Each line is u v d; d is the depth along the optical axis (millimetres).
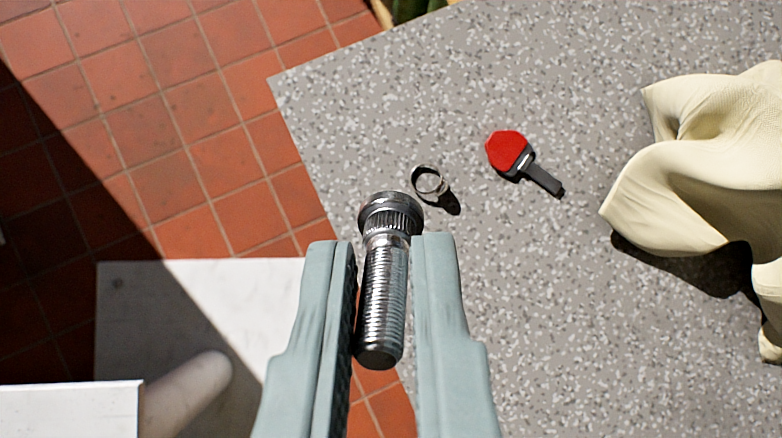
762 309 275
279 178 1166
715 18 297
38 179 1116
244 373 1113
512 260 275
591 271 279
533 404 270
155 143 1144
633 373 277
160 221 1136
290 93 270
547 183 276
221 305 1119
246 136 1166
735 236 264
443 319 96
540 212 278
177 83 1159
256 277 1130
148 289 1106
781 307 251
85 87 1140
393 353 104
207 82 1166
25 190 1112
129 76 1151
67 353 1096
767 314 269
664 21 294
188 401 841
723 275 286
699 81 252
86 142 1131
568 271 277
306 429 81
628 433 274
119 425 416
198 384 906
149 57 1158
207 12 1180
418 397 85
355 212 269
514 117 281
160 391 796
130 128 1142
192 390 873
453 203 274
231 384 1108
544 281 276
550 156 281
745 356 283
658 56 292
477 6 283
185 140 1152
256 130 1169
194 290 1115
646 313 280
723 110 247
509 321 272
